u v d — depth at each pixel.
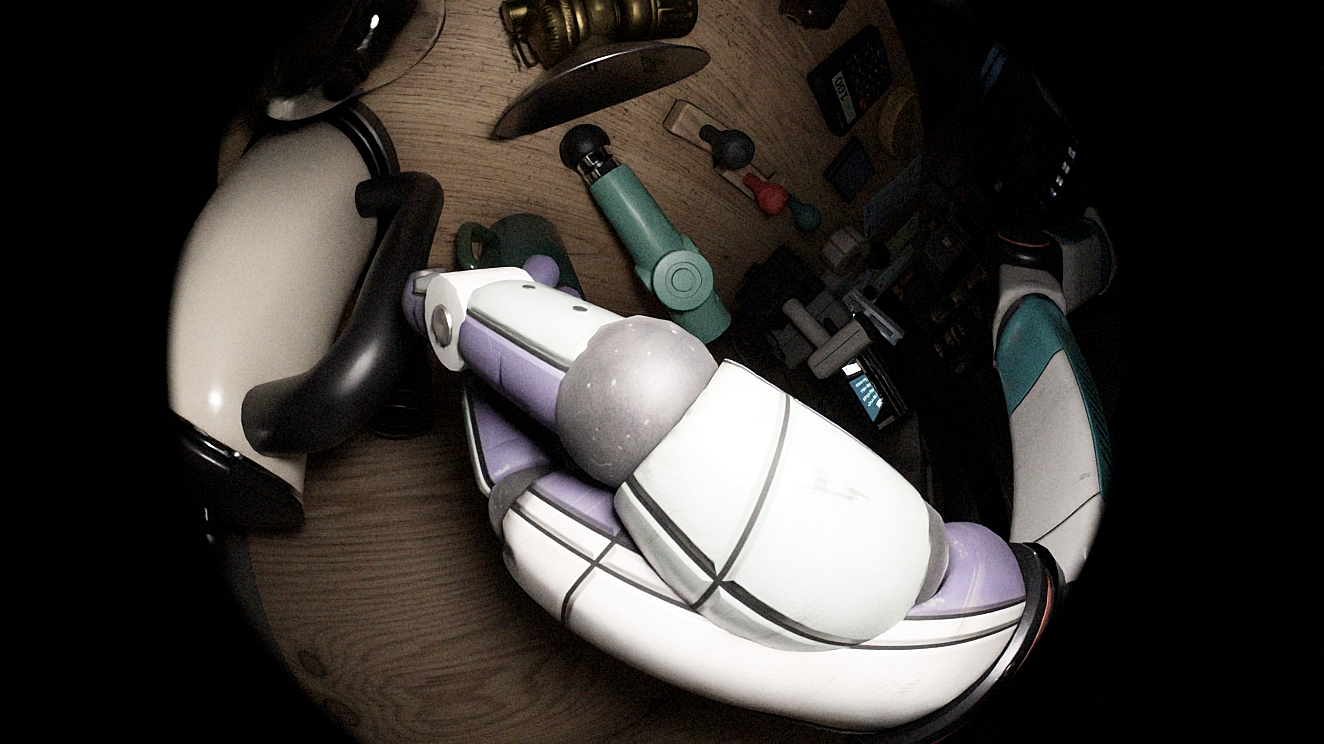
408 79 0.086
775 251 0.423
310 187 0.057
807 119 0.229
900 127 0.224
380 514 0.158
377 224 0.135
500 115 0.146
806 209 0.275
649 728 0.118
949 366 2.764
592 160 0.176
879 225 0.483
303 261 0.061
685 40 0.137
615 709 0.138
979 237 2.457
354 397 0.051
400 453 0.201
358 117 0.074
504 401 0.052
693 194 0.281
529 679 0.133
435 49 0.079
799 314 0.436
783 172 0.292
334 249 0.084
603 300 0.368
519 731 0.085
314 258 0.068
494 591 0.177
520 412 0.051
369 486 0.165
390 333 0.062
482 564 0.188
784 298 0.420
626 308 0.401
